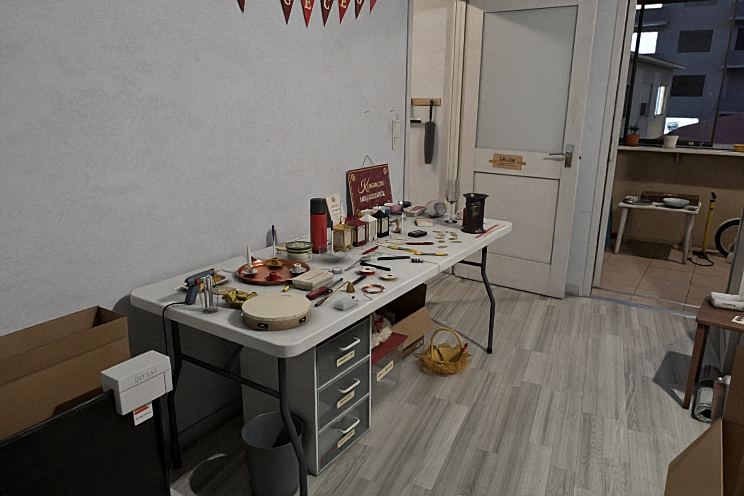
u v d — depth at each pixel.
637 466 2.101
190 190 2.020
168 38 1.844
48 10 1.517
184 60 1.910
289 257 2.159
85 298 1.743
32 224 1.572
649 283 4.168
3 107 1.462
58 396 1.544
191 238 2.060
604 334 3.266
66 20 1.561
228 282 1.921
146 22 1.768
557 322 3.434
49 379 1.514
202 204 2.078
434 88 4.151
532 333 3.272
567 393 2.614
